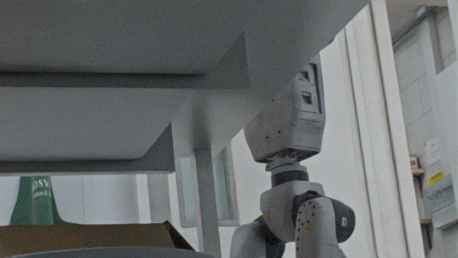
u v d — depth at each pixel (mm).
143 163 2105
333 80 4213
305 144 2474
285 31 1837
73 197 3964
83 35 1478
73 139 1921
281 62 1979
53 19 1417
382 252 4093
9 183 3908
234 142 3988
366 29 4393
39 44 1492
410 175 4401
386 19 4599
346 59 4321
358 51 4349
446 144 5719
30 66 1567
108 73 1641
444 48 6188
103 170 2076
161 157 2120
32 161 2040
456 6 3412
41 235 1337
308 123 2472
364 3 1757
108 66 1598
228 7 1437
